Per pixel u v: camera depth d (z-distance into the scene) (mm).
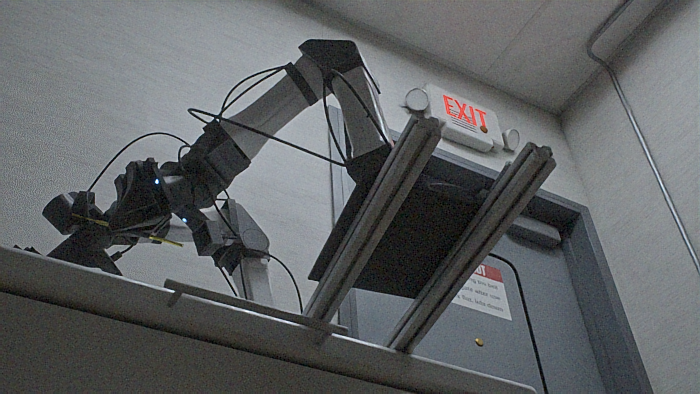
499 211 879
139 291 921
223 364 921
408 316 1057
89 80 1994
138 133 1963
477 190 2687
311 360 993
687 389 2278
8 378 784
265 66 2417
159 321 915
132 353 870
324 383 978
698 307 2329
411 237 952
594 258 2668
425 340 2174
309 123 2346
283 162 2173
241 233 1512
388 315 2163
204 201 1222
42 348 822
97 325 870
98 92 1983
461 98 2807
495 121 2827
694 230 2428
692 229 2437
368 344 1052
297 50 2563
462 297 2370
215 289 1776
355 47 1197
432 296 996
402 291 1034
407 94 2654
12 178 1689
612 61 3027
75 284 884
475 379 1111
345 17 2831
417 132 784
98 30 2132
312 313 1011
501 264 2577
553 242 2759
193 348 914
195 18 2391
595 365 2489
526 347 2374
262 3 2636
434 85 2874
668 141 2639
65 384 810
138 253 1732
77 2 2162
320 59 1221
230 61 2343
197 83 2201
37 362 809
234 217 1525
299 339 996
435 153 2567
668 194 2547
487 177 2642
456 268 953
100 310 890
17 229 1616
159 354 887
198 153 1225
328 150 2308
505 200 866
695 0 2726
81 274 896
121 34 2170
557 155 3012
